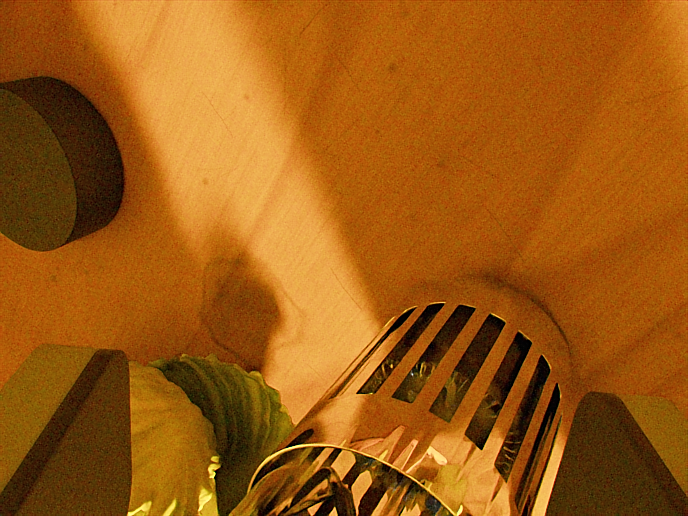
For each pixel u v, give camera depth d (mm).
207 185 296
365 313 283
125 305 355
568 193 224
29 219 314
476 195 239
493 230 241
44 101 289
